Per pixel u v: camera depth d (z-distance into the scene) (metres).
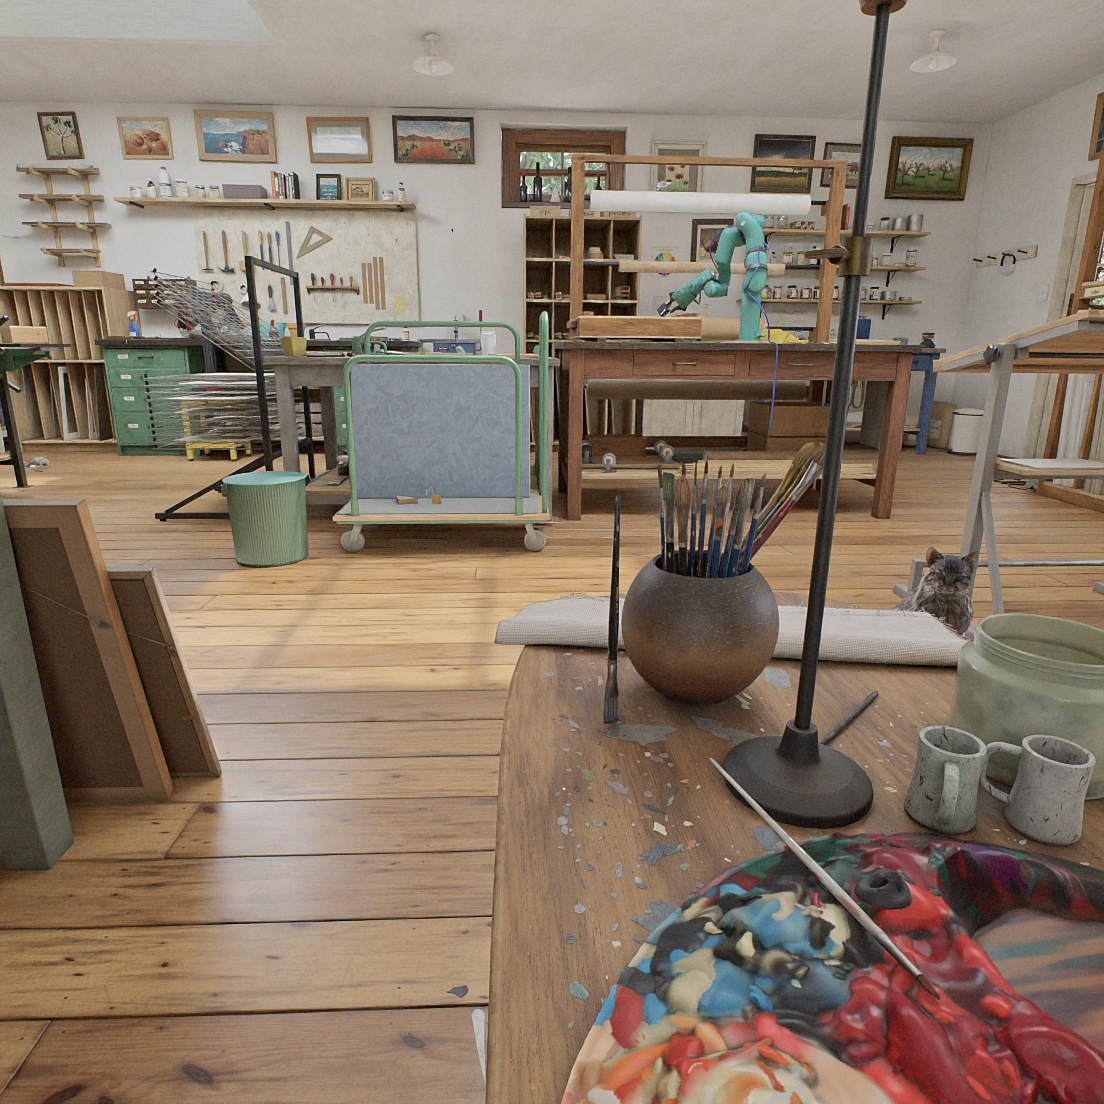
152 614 1.218
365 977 0.982
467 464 3.260
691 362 3.452
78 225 5.674
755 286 3.376
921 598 1.826
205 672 1.903
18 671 1.108
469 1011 0.933
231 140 5.733
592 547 3.139
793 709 0.601
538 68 4.941
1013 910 0.376
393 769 1.472
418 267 6.095
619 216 5.576
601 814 0.463
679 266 4.240
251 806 1.348
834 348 3.431
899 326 6.430
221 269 5.951
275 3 4.013
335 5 4.036
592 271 6.148
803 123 5.937
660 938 0.353
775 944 0.325
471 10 4.097
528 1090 0.289
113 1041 0.886
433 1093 0.829
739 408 6.014
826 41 4.460
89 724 1.277
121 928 1.061
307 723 1.650
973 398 6.313
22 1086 0.829
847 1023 0.289
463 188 5.944
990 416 2.031
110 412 5.889
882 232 5.992
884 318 6.405
